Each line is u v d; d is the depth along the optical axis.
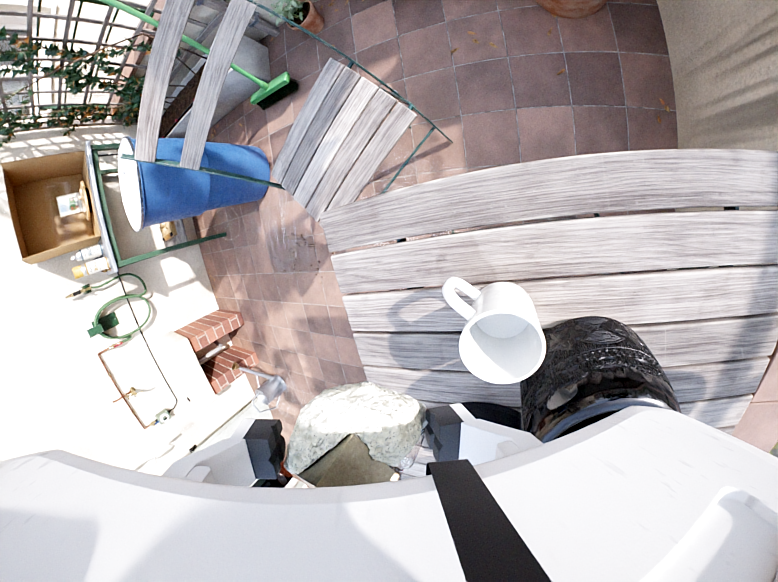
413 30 0.671
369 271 0.314
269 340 1.804
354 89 0.453
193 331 1.583
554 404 0.159
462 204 0.236
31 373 0.672
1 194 0.459
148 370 1.430
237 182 1.029
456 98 0.735
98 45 0.408
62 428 0.796
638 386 0.119
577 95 0.559
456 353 0.305
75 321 0.960
